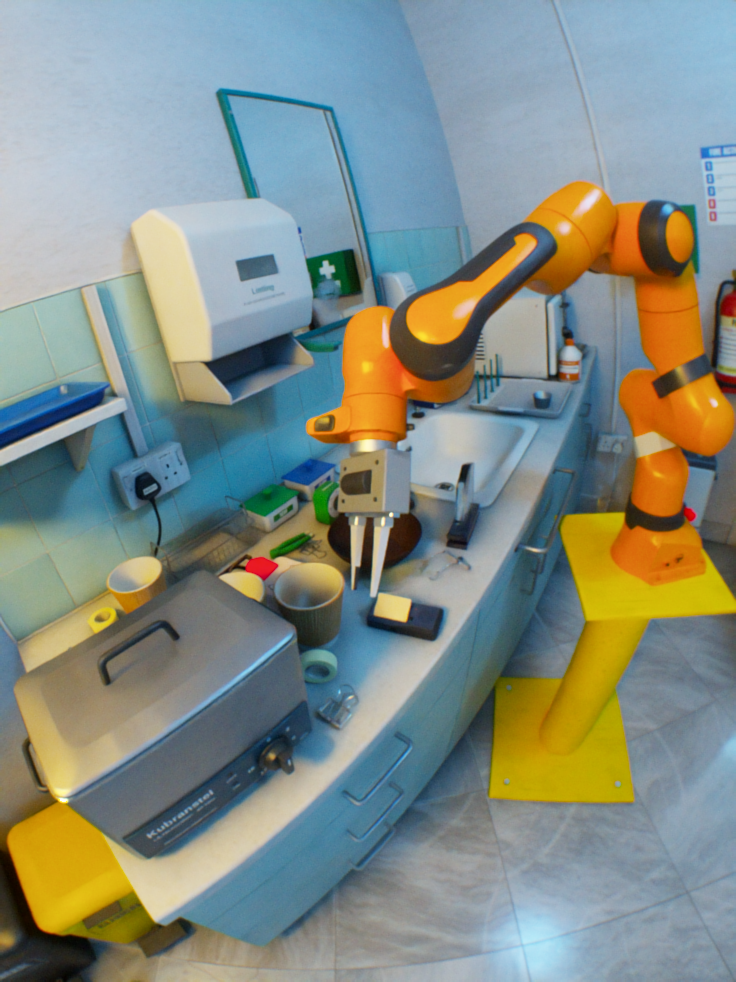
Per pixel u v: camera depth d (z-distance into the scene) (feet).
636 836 1.452
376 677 1.603
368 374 1.612
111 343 2.483
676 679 2.355
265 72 2.871
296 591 2.010
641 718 2.291
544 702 3.051
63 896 1.747
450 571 2.029
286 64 2.984
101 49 2.104
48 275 2.274
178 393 2.864
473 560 2.033
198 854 1.069
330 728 1.445
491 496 2.438
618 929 0.969
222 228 2.202
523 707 3.129
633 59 2.173
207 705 1.047
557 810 2.056
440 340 1.212
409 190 4.295
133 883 0.988
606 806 1.824
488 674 2.882
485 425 3.496
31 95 1.957
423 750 2.174
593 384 4.626
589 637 2.153
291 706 1.284
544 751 2.596
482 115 4.196
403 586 2.062
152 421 2.788
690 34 1.507
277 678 1.202
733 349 2.460
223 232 2.203
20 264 2.170
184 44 2.417
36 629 2.506
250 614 1.318
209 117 2.664
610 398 4.455
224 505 3.241
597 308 4.179
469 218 5.224
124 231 2.485
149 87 2.358
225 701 1.083
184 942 2.047
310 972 1.619
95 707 1.083
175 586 1.577
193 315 2.301
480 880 1.854
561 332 3.811
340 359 3.793
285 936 1.960
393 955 1.563
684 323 1.178
